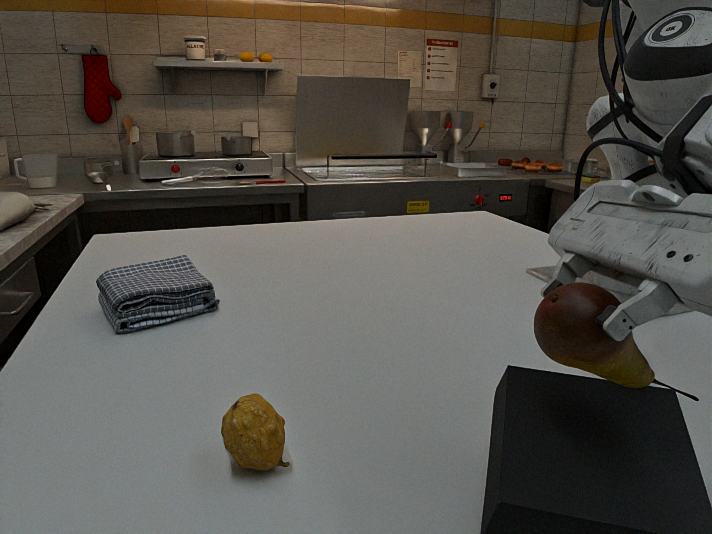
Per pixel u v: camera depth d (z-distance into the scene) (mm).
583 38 3075
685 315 881
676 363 709
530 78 3137
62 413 570
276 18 2600
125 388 627
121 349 727
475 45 2963
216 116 2667
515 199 2564
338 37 2722
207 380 651
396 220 1595
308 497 457
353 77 2671
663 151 364
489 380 662
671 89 401
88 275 1041
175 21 2465
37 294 1434
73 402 593
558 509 342
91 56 2364
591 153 3105
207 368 681
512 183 2529
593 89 3037
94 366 677
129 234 1377
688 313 890
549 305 374
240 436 464
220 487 466
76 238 1922
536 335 385
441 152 3081
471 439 542
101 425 552
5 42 2274
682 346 762
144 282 809
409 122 2995
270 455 470
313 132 2757
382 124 2848
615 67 791
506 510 351
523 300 944
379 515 437
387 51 2824
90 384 633
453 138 2964
